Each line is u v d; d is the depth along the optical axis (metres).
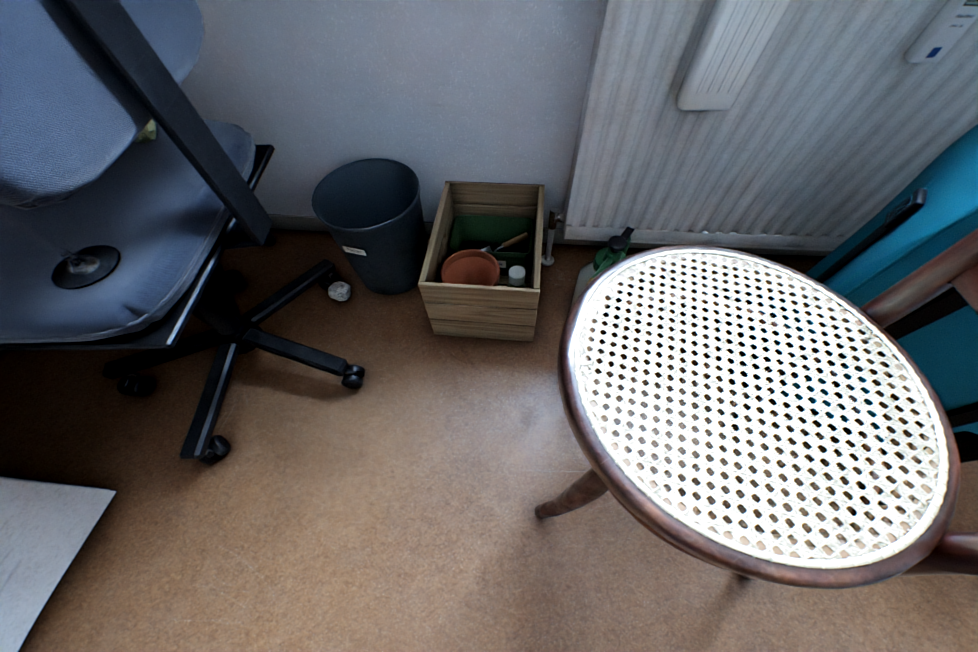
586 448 0.376
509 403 0.886
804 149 0.710
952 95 0.627
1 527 0.606
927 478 0.358
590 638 0.656
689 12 0.556
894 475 0.358
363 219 1.063
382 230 0.837
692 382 0.898
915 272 0.410
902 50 0.581
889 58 0.591
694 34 0.581
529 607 0.681
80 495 0.703
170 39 0.460
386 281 1.001
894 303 0.427
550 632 0.662
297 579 0.716
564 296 1.044
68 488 0.684
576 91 0.775
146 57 0.407
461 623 0.672
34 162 0.327
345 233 0.835
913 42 0.570
